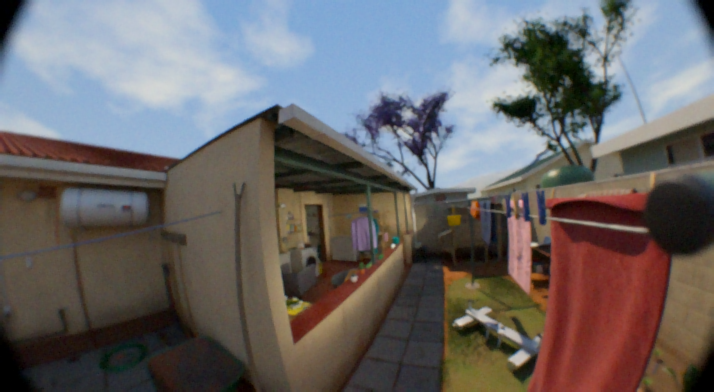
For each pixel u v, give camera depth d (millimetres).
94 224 1066
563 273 571
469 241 4363
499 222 4077
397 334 2123
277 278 964
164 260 2032
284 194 4608
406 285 3757
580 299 426
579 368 319
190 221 1409
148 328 1517
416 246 5433
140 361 982
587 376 263
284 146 1584
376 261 2759
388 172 2569
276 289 940
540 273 2788
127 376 717
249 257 957
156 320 1669
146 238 1851
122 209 1357
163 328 1717
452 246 4592
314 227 7537
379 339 2060
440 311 2518
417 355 1661
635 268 210
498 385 978
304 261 4399
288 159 1278
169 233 1758
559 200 597
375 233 3603
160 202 2128
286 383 832
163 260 2035
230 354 1122
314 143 1605
